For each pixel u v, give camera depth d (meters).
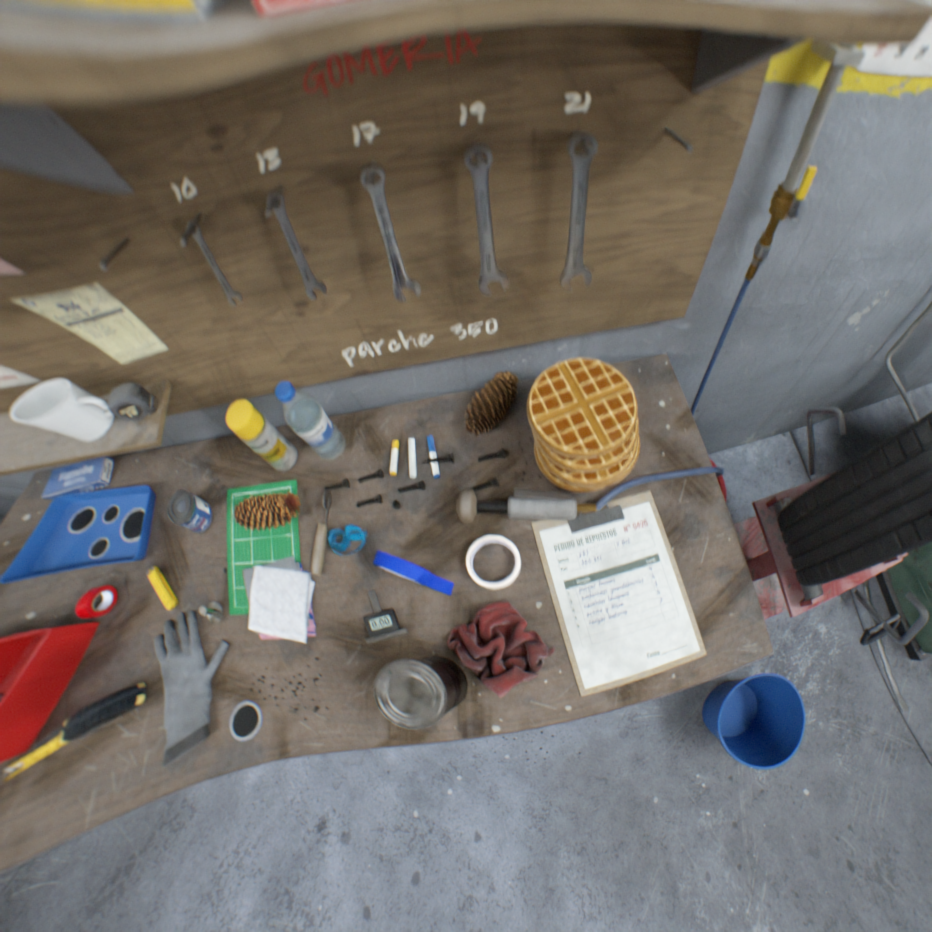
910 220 0.809
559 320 0.834
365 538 0.814
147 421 0.641
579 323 0.855
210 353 0.671
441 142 0.493
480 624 0.720
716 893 1.038
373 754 1.206
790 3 0.259
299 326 0.685
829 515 0.668
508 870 1.053
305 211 0.518
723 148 0.575
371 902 1.021
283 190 0.481
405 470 0.888
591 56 0.435
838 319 1.121
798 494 1.110
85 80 0.206
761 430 1.750
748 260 0.835
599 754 1.236
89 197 0.394
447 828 1.100
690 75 0.470
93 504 0.796
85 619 0.683
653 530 0.828
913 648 1.326
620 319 0.872
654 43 0.428
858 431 1.875
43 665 0.608
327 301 0.659
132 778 0.574
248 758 0.584
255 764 0.581
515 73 0.438
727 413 1.487
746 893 1.040
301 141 0.436
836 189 0.702
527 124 0.499
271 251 0.550
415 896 1.026
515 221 0.623
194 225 0.440
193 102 0.352
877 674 1.322
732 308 0.899
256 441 0.755
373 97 0.420
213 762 0.581
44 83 0.204
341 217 0.543
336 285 0.638
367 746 0.608
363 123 0.444
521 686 0.684
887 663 1.334
